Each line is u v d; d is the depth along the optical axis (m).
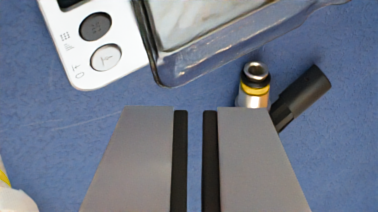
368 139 0.382
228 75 0.317
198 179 0.350
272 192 0.112
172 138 0.126
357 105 0.362
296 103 0.325
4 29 0.262
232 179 0.115
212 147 0.124
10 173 0.304
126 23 0.268
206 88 0.317
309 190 0.389
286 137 0.356
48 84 0.284
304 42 0.322
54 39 0.260
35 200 0.319
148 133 0.125
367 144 0.384
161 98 0.310
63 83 0.286
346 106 0.359
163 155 0.120
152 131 0.126
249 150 0.121
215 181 0.118
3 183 0.227
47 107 0.290
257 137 0.124
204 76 0.312
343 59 0.338
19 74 0.276
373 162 0.396
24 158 0.302
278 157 0.120
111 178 0.115
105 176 0.115
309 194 0.391
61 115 0.296
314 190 0.391
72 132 0.303
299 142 0.362
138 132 0.125
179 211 0.113
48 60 0.277
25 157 0.302
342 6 0.317
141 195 0.111
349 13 0.322
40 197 0.319
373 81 0.355
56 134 0.301
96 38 0.266
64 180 0.318
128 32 0.270
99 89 0.295
